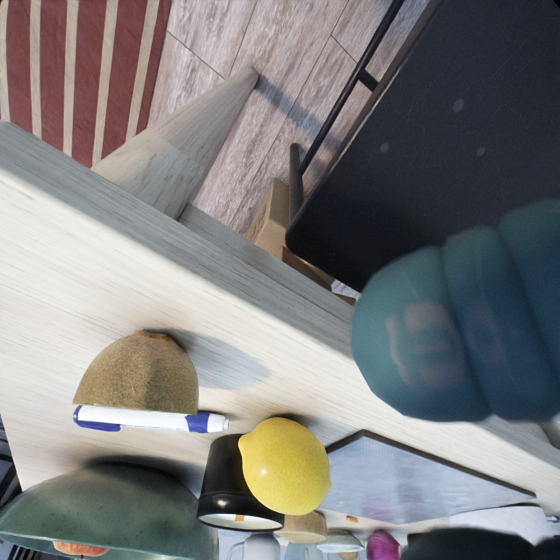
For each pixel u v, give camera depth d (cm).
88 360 16.9
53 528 21.1
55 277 12.5
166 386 12.0
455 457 24.5
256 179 84.2
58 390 19.8
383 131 33.4
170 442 25.4
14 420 24.1
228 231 22.5
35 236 11.1
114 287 12.7
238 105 40.1
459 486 28.2
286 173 82.6
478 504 32.7
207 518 23.3
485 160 34.8
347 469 26.1
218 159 80.9
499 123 32.1
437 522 43.3
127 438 25.4
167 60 66.3
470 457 24.4
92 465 31.9
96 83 69.6
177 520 25.2
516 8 25.8
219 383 17.9
